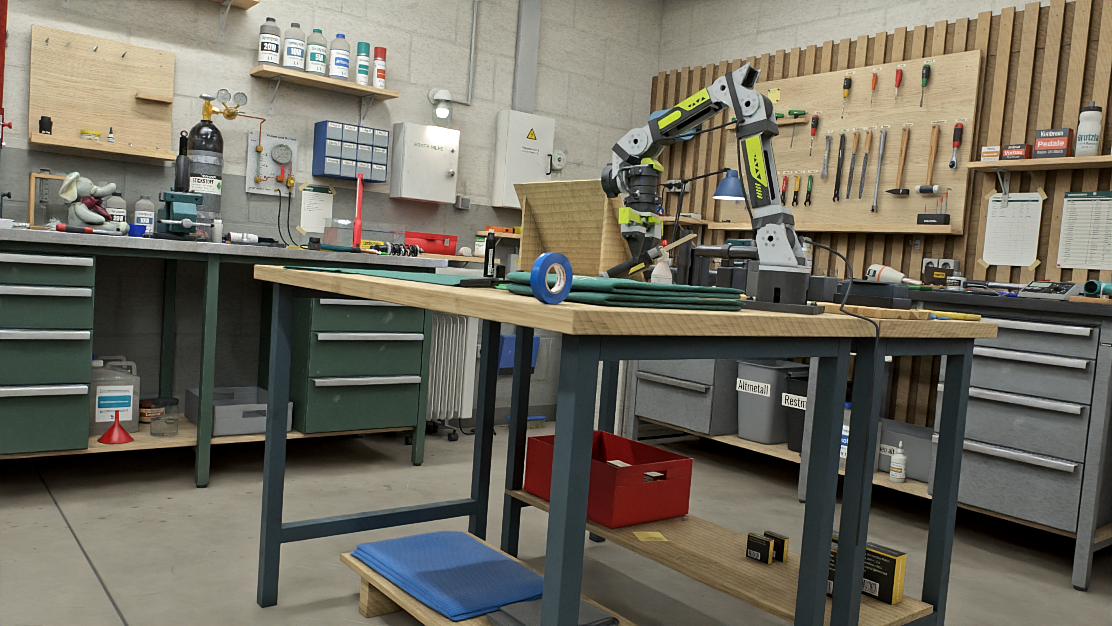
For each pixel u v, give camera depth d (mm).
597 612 1874
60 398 2780
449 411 4220
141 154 3315
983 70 3569
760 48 4559
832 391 1569
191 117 3543
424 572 2063
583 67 4808
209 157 3439
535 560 2603
